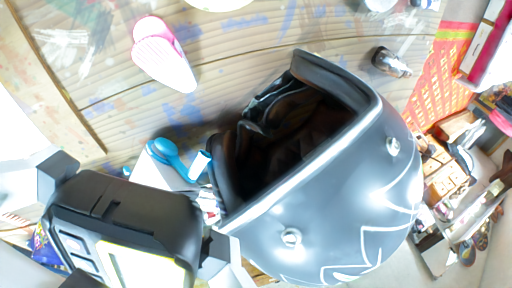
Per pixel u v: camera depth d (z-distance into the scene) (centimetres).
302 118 36.8
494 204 184.6
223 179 25.3
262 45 24.4
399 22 26.0
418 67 35.7
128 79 21.8
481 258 158.6
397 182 12.0
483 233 164.2
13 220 30.4
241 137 30.0
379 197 11.5
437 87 179.7
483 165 244.5
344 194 11.5
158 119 27.6
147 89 23.8
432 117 232.4
